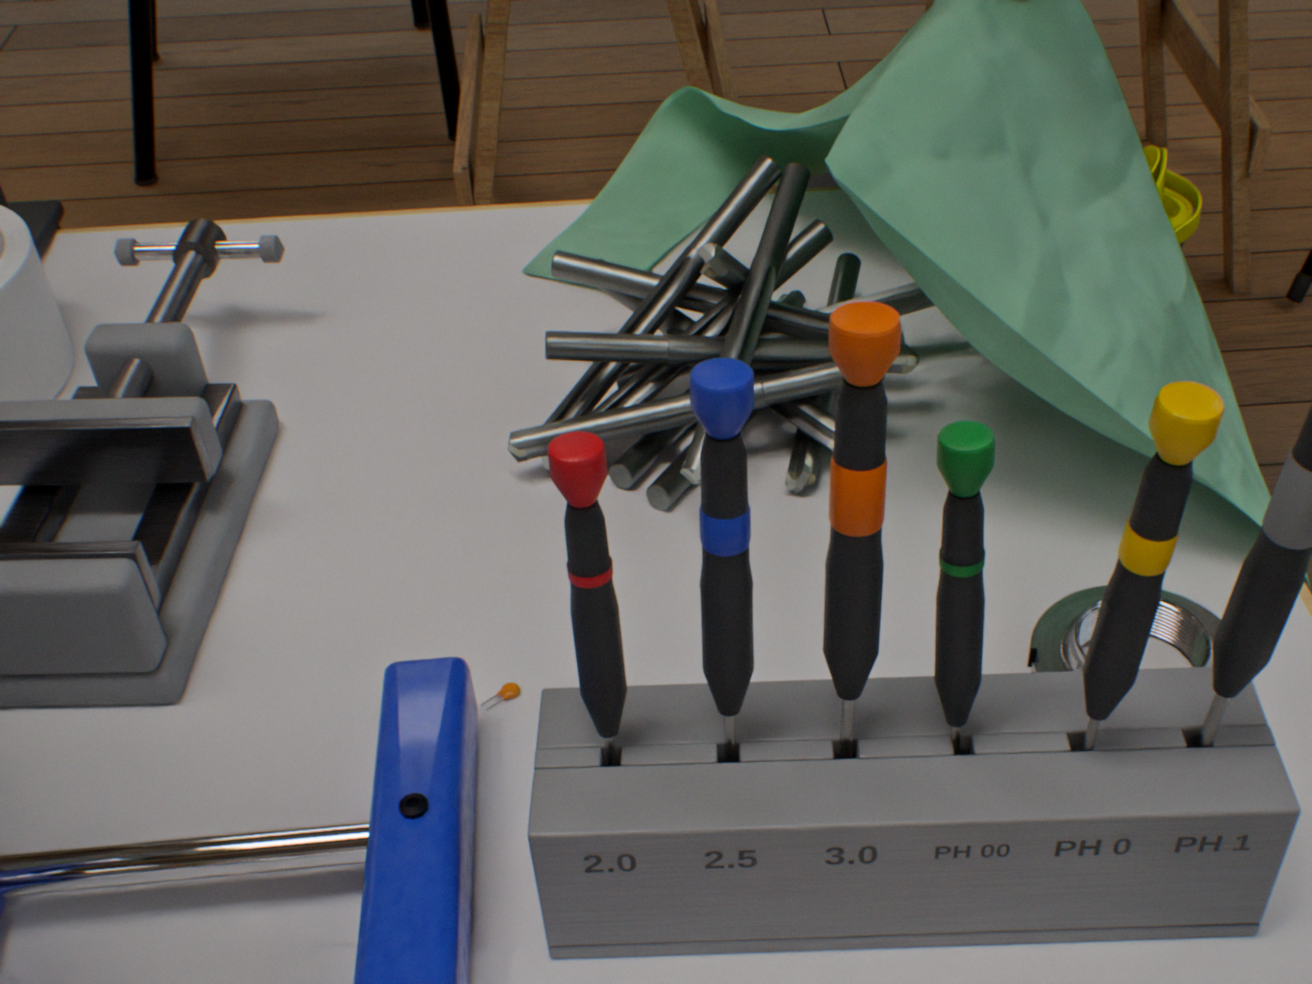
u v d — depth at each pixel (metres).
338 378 0.523
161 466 0.436
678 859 0.323
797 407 0.470
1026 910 0.338
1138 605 0.293
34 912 0.360
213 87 2.499
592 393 0.485
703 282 0.564
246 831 0.352
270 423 0.489
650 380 0.480
